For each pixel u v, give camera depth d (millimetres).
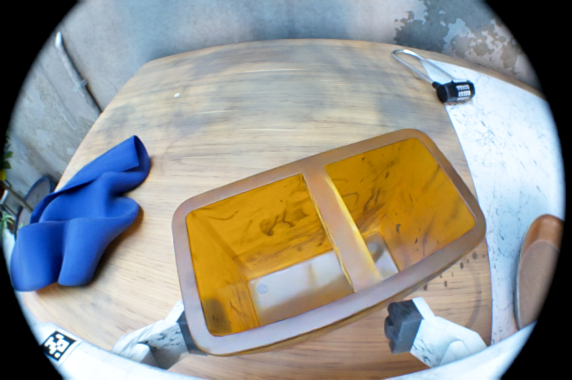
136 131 290
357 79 287
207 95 304
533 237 140
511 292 130
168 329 78
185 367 142
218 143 251
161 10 334
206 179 228
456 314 137
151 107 315
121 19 336
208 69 347
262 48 363
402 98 261
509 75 301
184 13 344
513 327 114
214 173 231
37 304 169
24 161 914
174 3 323
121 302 172
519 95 261
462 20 260
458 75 286
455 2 237
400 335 78
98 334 155
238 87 304
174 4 325
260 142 244
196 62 371
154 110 308
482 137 218
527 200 168
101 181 203
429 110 247
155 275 183
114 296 175
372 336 143
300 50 345
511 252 148
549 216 130
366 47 338
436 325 70
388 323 92
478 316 131
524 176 183
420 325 76
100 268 190
